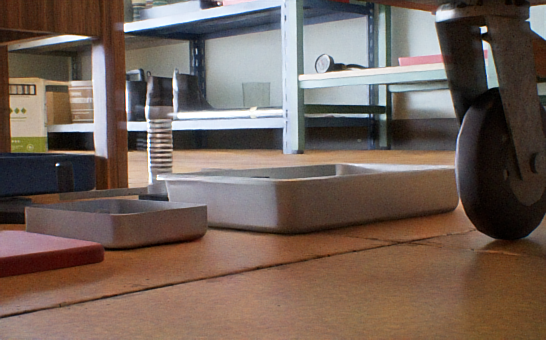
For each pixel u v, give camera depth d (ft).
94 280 1.319
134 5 12.142
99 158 3.291
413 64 7.504
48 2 3.078
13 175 3.139
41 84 8.445
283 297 1.155
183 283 1.300
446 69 1.651
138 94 11.520
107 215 1.648
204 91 11.822
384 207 2.060
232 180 1.901
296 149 8.307
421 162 5.772
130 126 10.717
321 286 1.232
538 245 1.635
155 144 2.657
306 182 1.811
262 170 2.398
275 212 1.842
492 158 1.598
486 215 1.621
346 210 1.953
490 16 1.547
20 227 2.103
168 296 1.177
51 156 3.222
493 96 1.647
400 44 9.336
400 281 1.264
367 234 1.835
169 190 2.115
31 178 3.192
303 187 1.833
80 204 1.980
